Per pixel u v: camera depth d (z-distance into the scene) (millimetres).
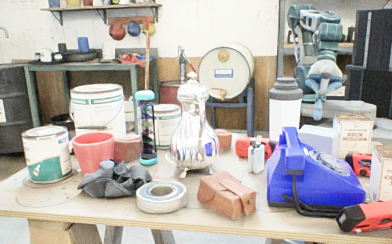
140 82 3263
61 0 3212
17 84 2979
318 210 697
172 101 2810
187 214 711
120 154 989
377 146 747
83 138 947
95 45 3263
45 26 3313
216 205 714
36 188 852
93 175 792
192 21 3024
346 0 2740
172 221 687
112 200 780
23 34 3382
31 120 3114
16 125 3037
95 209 743
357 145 966
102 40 3236
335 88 1113
